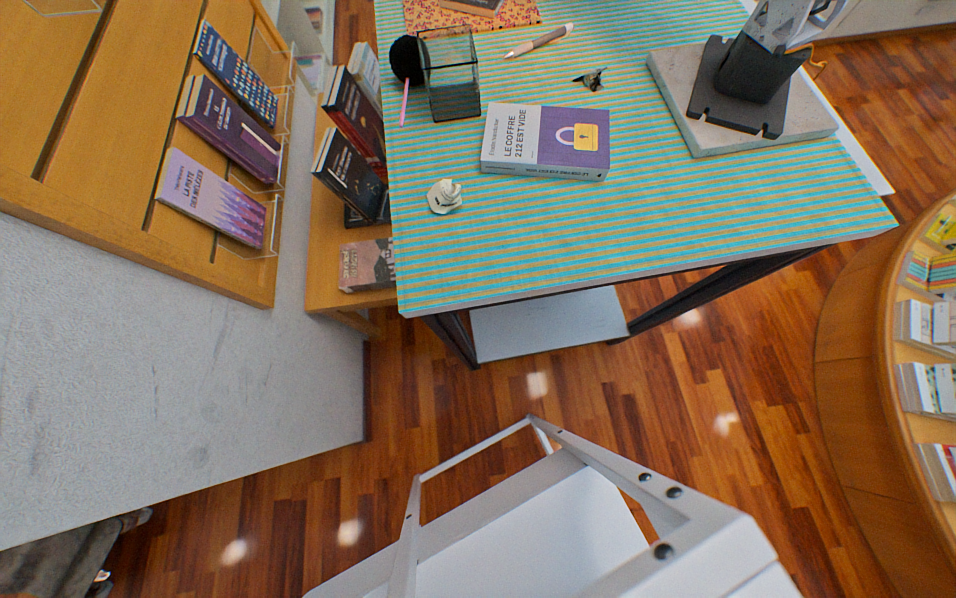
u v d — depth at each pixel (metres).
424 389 1.205
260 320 0.683
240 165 0.640
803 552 1.008
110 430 0.394
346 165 0.779
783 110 0.406
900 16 1.645
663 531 0.227
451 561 0.359
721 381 1.189
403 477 1.106
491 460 1.117
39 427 0.334
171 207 0.495
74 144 0.385
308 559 1.033
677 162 0.413
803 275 1.323
